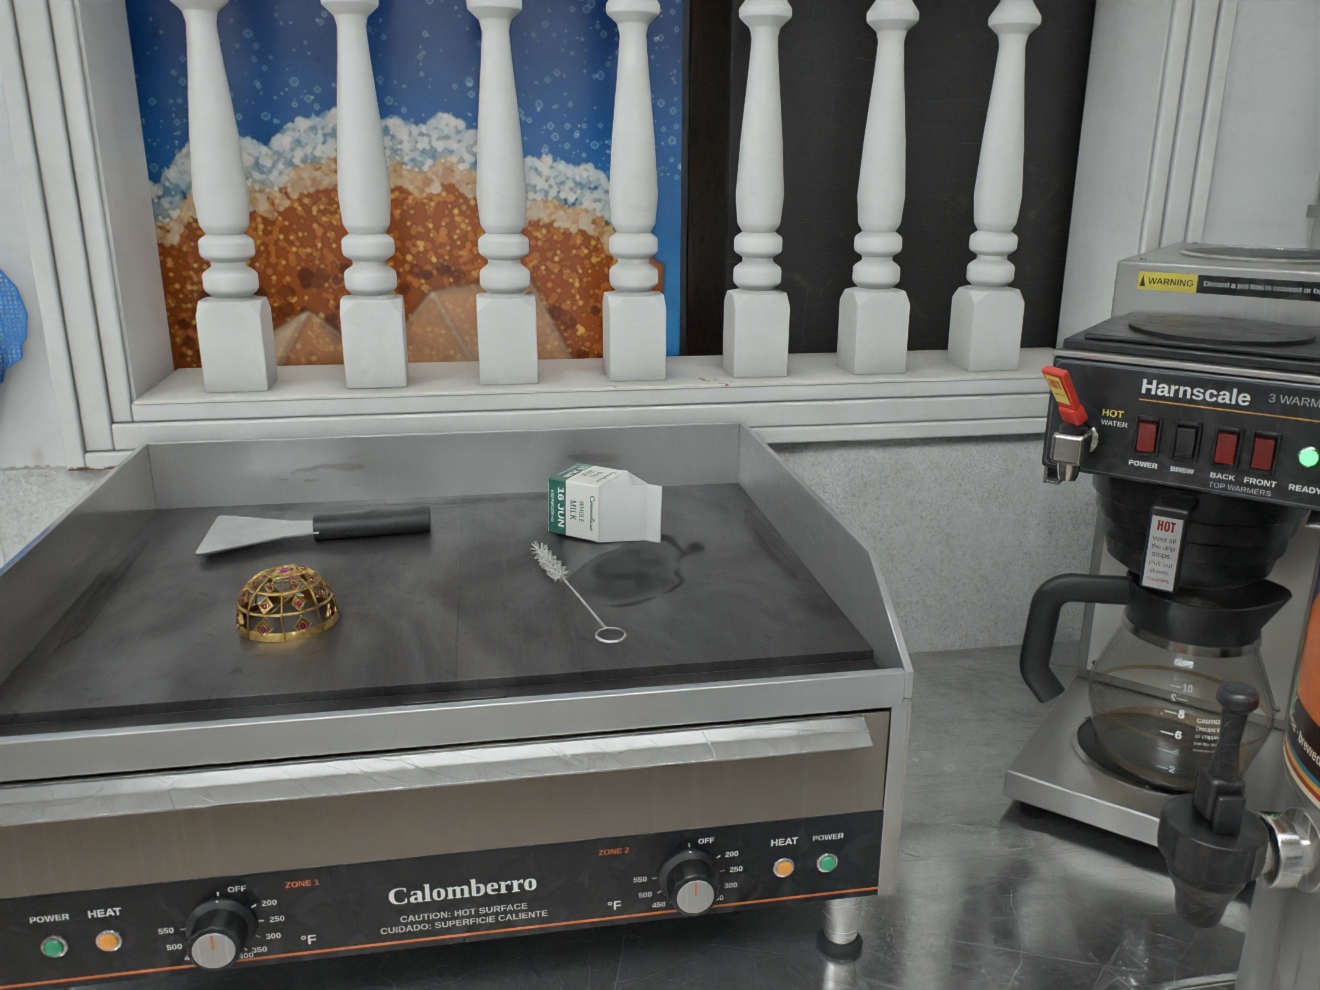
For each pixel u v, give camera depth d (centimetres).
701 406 116.4
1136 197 120.7
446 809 69.5
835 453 122.0
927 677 122.9
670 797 72.3
